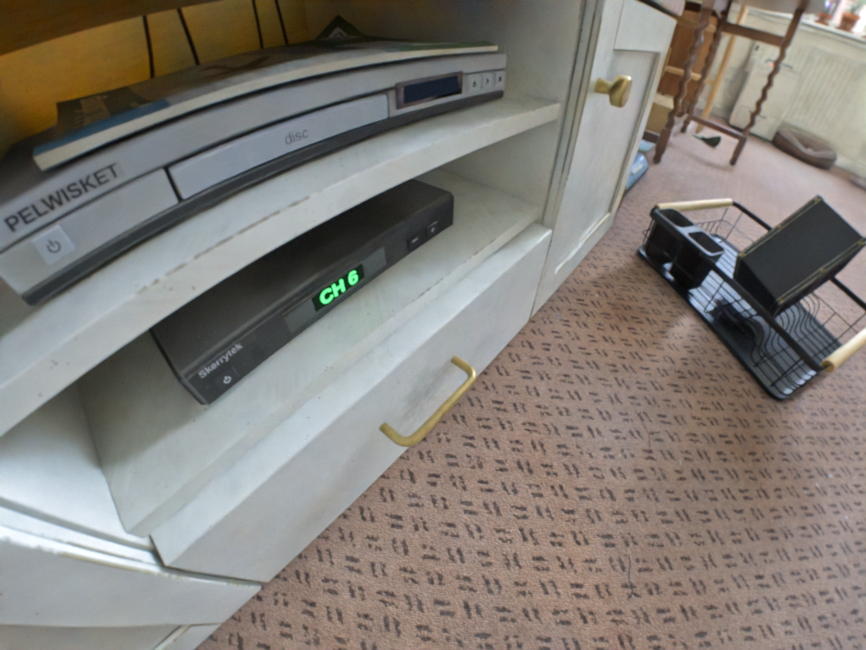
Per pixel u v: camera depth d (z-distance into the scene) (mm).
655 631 298
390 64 185
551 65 285
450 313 306
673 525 381
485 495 424
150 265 126
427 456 460
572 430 483
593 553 367
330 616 322
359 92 179
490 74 249
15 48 179
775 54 1622
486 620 323
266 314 219
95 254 116
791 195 1172
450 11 309
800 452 428
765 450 438
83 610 120
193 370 188
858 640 241
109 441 192
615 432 478
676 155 1321
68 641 125
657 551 361
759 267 540
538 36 274
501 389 532
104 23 228
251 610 317
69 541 112
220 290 231
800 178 1368
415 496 423
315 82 157
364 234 274
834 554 317
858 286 742
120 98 177
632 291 687
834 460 411
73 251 108
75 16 154
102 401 212
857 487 374
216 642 288
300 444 223
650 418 491
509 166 391
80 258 112
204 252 132
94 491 154
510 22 281
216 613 234
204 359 193
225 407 217
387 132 223
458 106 247
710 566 339
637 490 417
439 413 309
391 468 448
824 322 634
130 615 151
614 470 439
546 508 410
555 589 342
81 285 119
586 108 300
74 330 101
